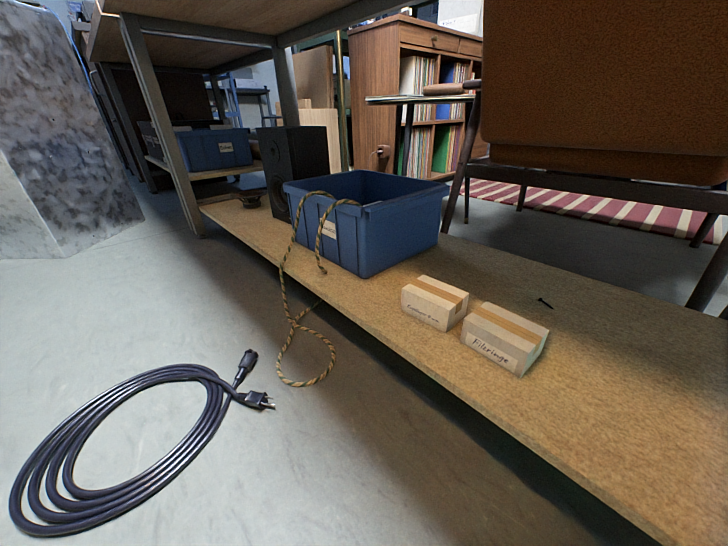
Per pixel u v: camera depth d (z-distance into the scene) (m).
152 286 0.912
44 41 1.046
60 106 1.097
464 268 0.686
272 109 5.377
